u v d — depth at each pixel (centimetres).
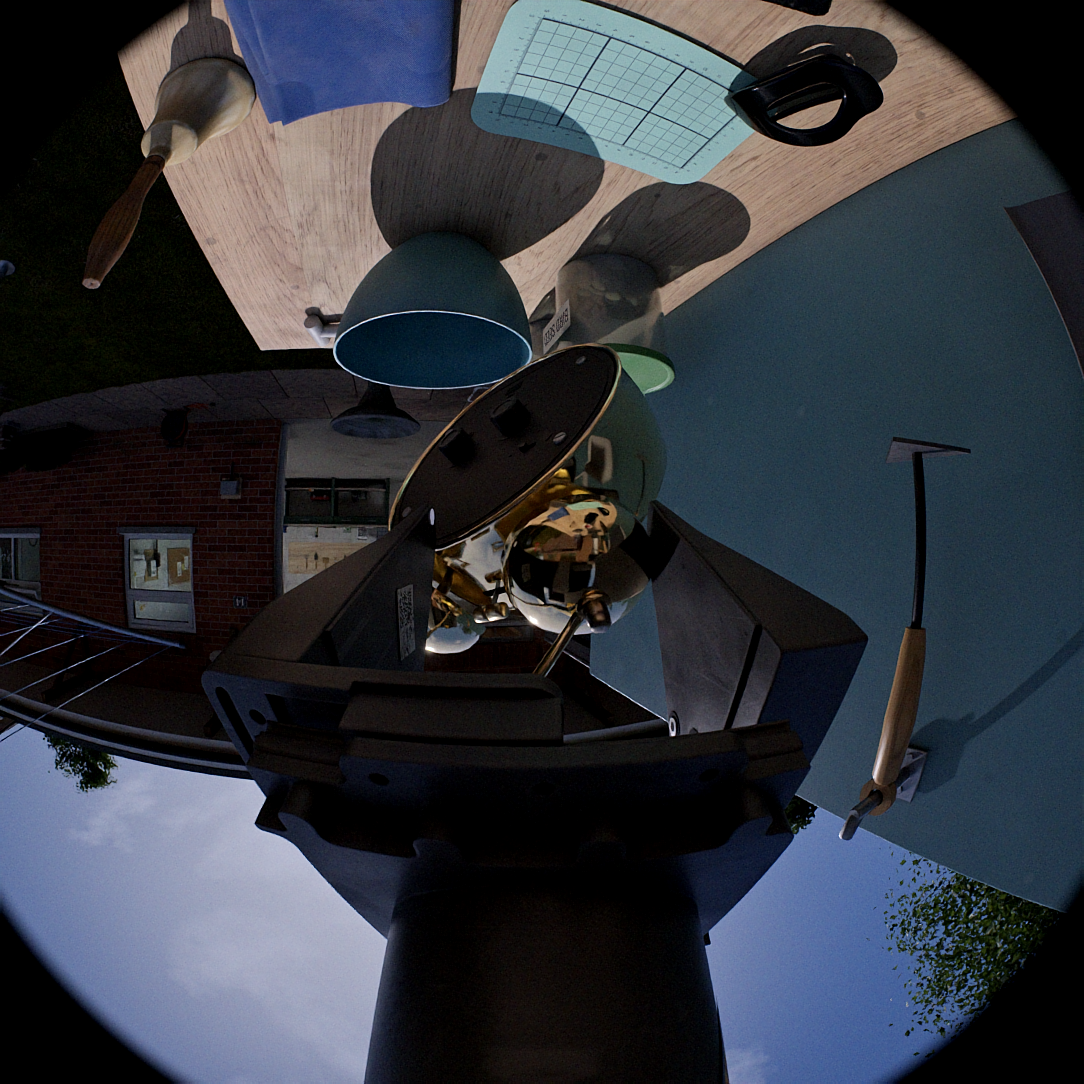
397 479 804.7
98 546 291.3
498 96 16.7
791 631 6.4
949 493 18.2
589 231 33.2
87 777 793.1
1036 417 10.9
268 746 5.1
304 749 5.2
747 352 36.0
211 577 341.0
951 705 16.8
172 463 323.4
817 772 26.9
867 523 25.0
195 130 9.8
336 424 193.1
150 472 314.4
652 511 12.7
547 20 10.0
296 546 784.1
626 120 18.5
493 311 30.3
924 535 17.0
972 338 14.3
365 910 5.8
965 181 9.1
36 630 248.4
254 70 9.1
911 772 18.3
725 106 15.2
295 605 7.6
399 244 34.2
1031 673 11.2
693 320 43.5
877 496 24.0
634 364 38.8
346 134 18.4
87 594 284.8
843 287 23.8
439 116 18.4
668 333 48.4
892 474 22.6
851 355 24.7
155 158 9.1
